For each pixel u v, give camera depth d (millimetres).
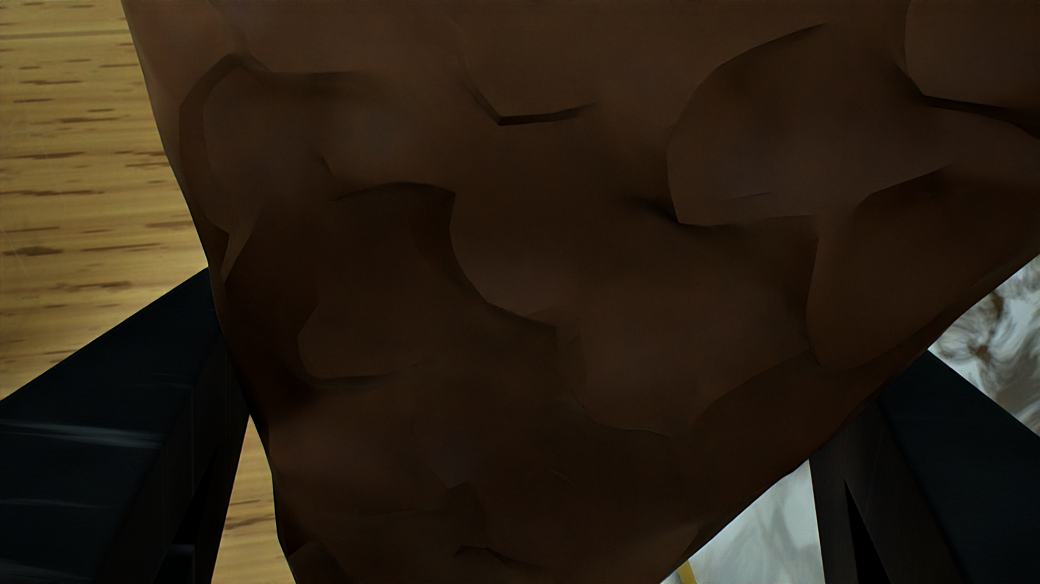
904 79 160
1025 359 583
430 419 182
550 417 181
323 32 163
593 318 174
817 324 169
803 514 559
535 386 180
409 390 180
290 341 178
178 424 181
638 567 190
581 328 174
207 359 189
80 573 159
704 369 176
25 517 165
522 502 186
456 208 170
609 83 164
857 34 160
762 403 178
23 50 438
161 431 177
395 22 163
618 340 175
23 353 456
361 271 175
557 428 182
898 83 161
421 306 177
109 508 167
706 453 180
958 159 162
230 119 170
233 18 163
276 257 175
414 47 163
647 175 165
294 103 169
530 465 184
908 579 180
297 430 187
